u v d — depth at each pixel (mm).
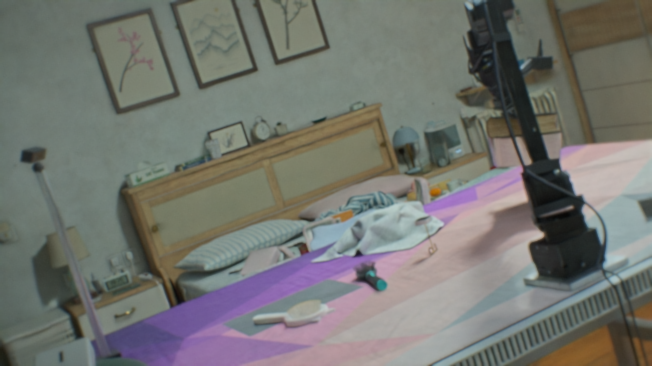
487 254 2025
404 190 5005
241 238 4686
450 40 5936
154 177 4994
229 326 2122
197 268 4624
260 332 1983
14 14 4875
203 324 2225
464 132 5970
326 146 5386
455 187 4467
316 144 5358
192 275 4761
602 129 6206
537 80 6175
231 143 5253
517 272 1814
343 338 1748
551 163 1671
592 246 1647
